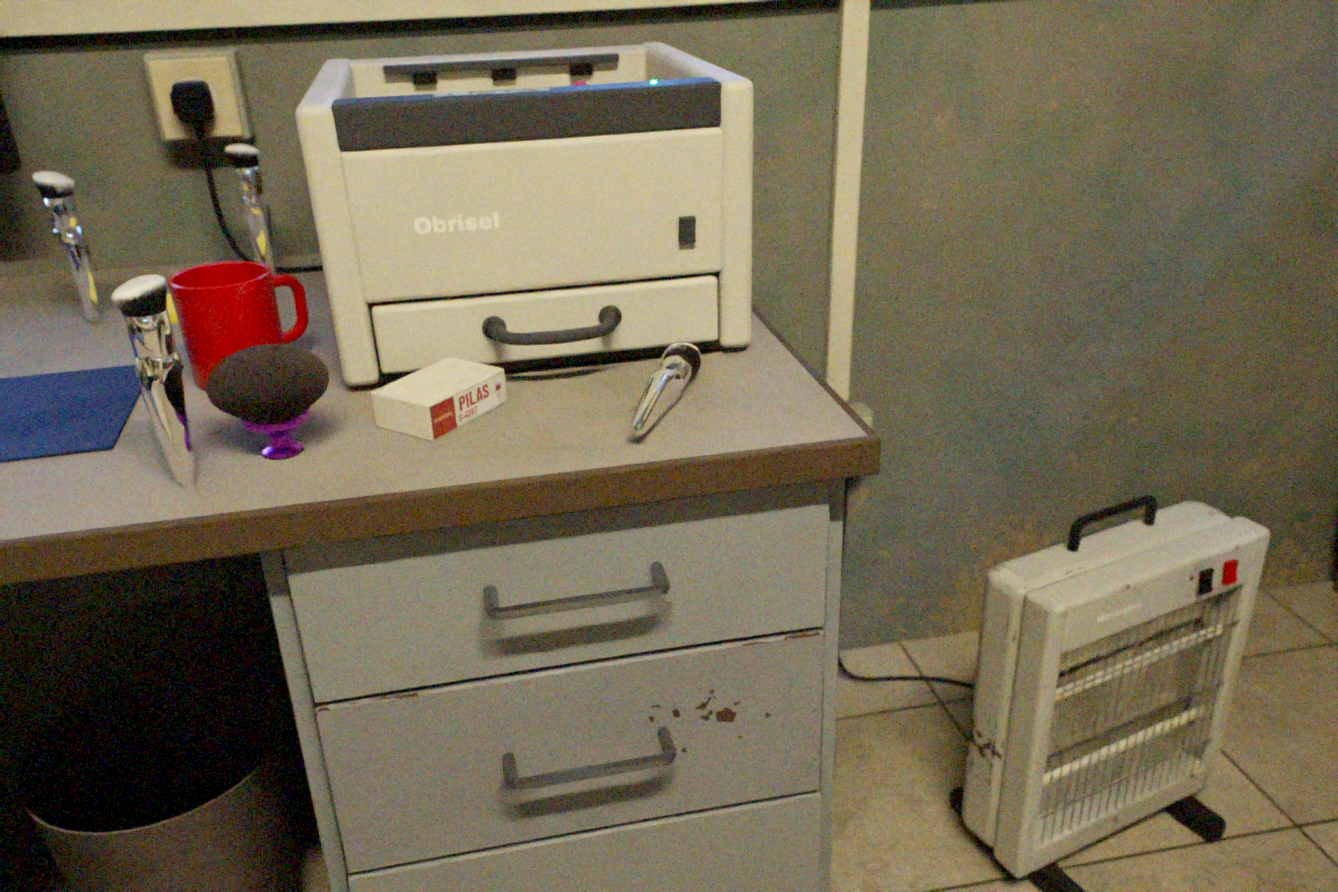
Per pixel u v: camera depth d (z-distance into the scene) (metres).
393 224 0.881
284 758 1.244
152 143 1.292
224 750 1.369
